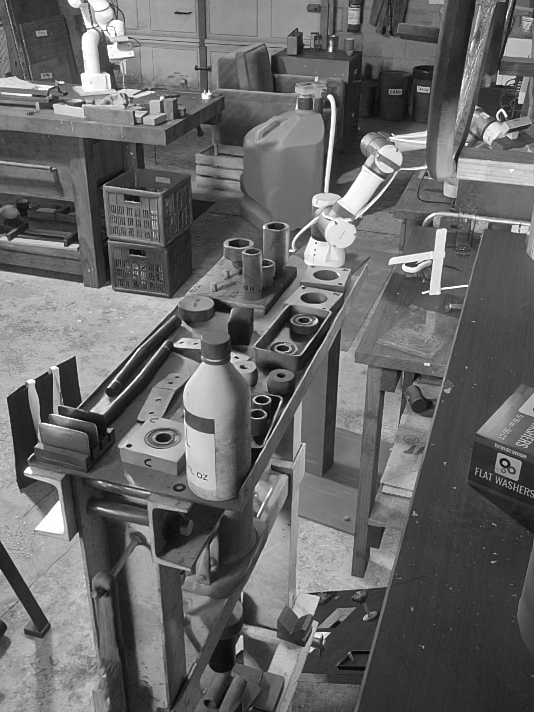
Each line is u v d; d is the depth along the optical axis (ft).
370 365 6.919
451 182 10.730
